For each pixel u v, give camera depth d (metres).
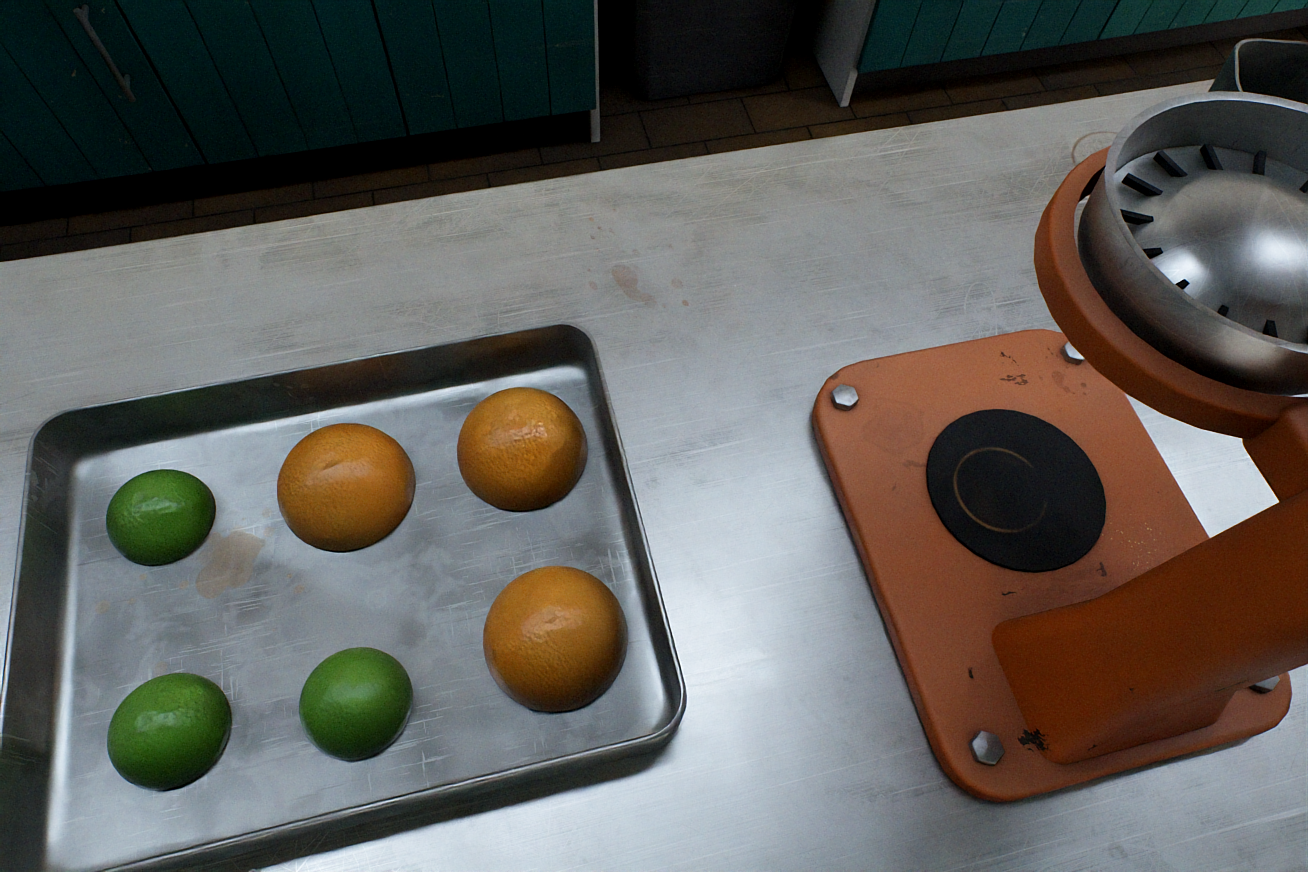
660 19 1.764
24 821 0.369
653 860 0.387
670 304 0.535
